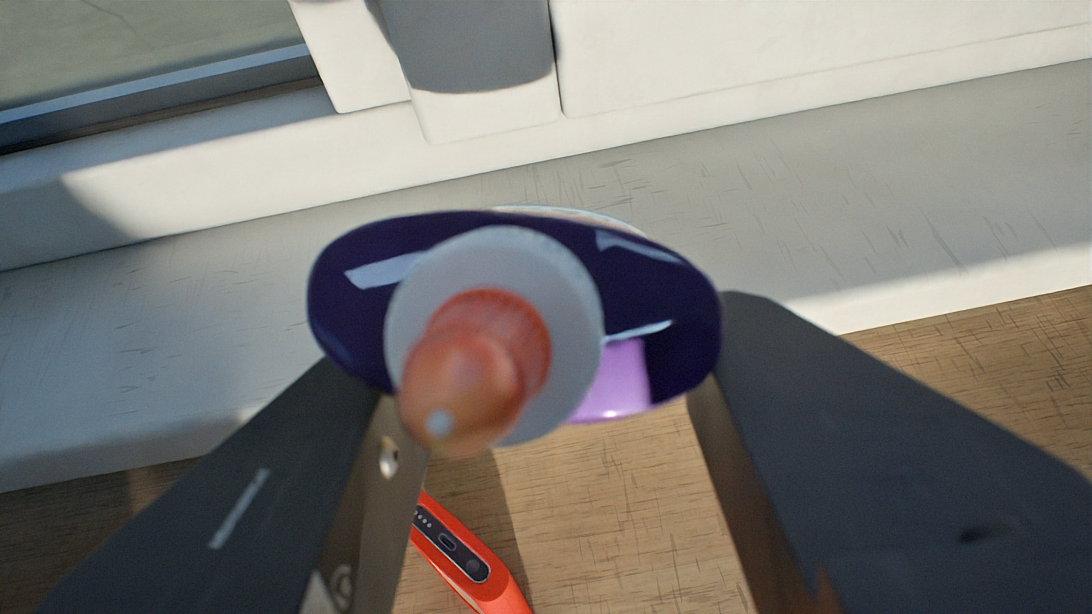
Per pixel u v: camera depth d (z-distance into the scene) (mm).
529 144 331
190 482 96
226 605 73
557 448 388
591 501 367
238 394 281
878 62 321
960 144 313
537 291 79
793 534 70
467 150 329
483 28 257
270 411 111
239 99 322
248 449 101
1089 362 375
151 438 279
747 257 289
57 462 283
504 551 357
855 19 276
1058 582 53
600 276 96
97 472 294
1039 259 270
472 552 267
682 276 97
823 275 278
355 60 284
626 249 96
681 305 98
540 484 377
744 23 271
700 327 99
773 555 76
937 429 82
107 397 289
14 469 283
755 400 93
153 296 322
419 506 282
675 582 336
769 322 112
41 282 340
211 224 342
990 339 393
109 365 300
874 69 324
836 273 278
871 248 283
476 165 337
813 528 71
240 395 280
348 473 92
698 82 290
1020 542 57
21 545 394
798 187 310
